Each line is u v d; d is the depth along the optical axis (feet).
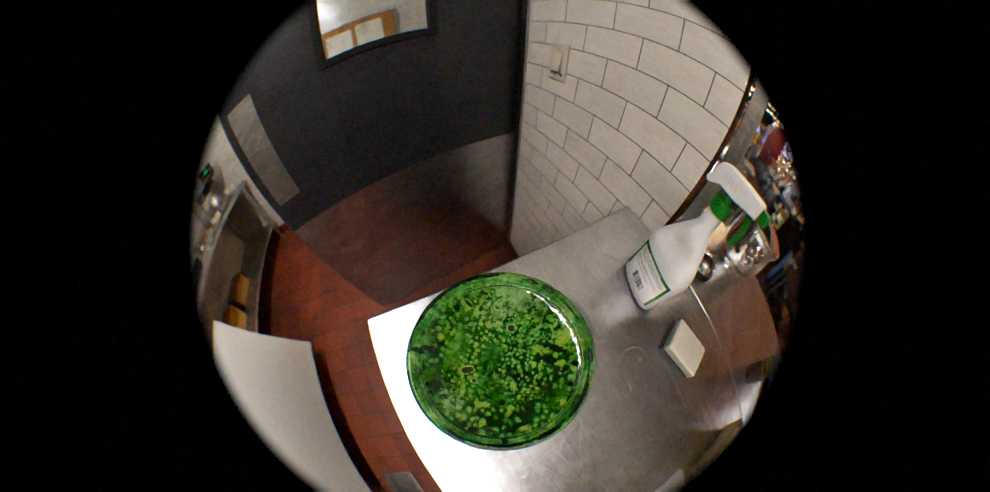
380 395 2.875
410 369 0.695
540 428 0.578
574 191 2.002
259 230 4.242
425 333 0.802
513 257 4.645
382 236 2.597
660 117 0.836
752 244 0.702
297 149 1.127
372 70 1.100
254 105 0.494
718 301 0.910
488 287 0.933
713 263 0.932
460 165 2.517
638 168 1.191
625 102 1.014
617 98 1.053
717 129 0.512
